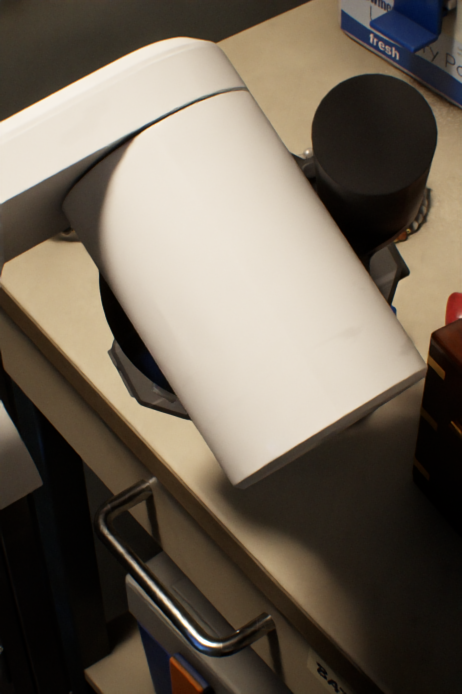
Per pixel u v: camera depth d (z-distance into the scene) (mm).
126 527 1350
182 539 798
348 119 411
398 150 409
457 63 866
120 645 1247
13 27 910
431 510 702
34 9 911
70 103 412
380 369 410
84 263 812
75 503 1071
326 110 411
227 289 409
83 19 942
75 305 792
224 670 1040
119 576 1396
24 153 408
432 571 679
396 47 904
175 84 418
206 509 707
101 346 773
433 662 648
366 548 689
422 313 785
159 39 996
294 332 407
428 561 683
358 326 413
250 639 739
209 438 427
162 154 413
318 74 917
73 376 774
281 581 678
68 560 1112
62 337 777
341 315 412
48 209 438
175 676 1076
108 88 414
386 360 413
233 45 938
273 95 904
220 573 775
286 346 406
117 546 774
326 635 661
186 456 725
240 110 425
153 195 413
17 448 401
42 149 408
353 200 423
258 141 424
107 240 424
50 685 1437
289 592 675
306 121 888
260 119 431
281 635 745
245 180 415
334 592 673
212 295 410
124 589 1417
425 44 843
